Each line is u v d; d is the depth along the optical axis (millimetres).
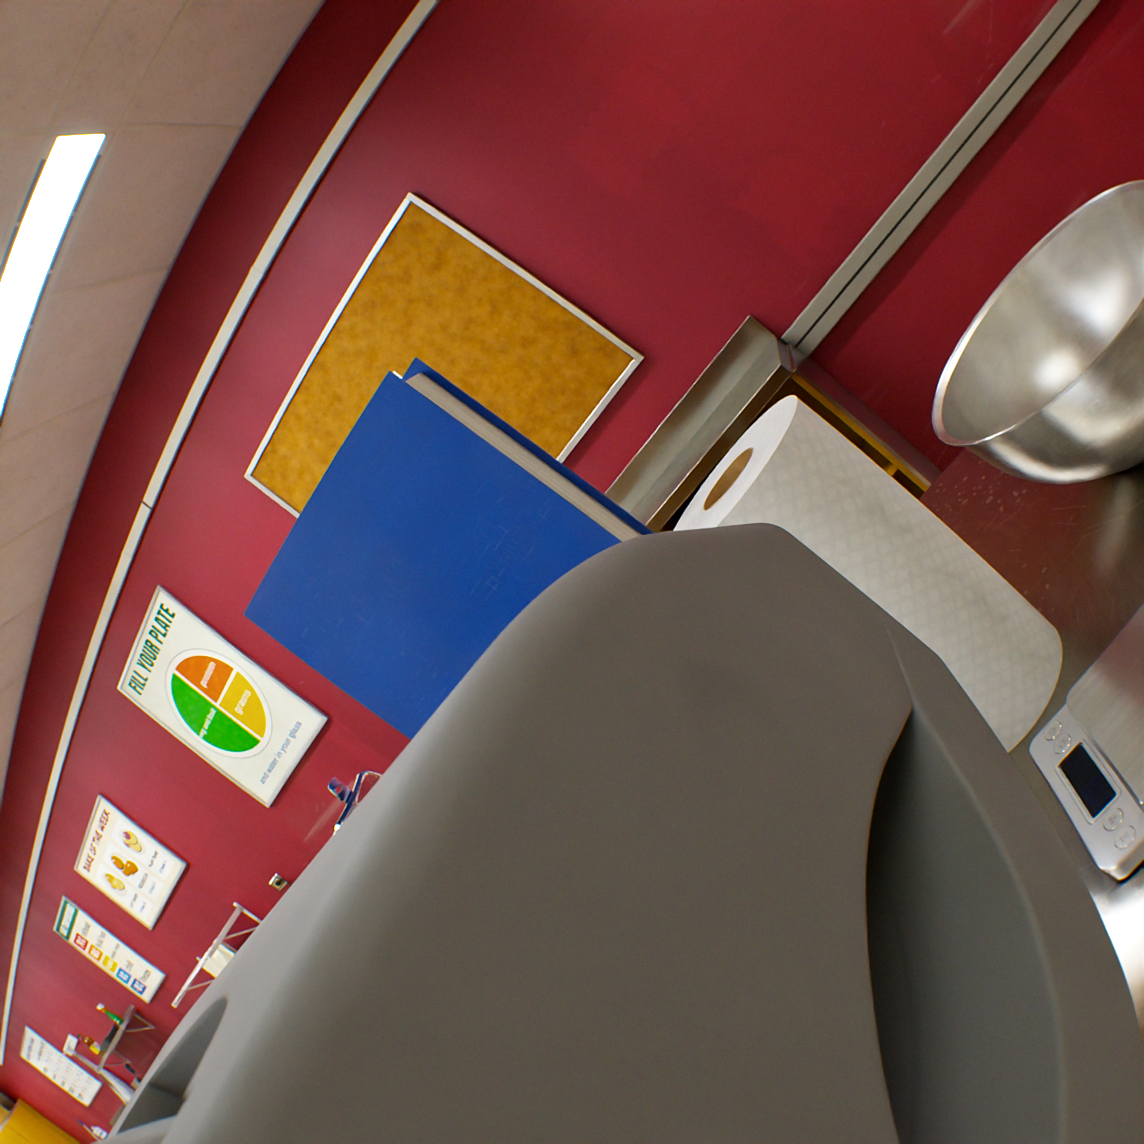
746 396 2283
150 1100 61
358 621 786
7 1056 6585
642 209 2472
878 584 456
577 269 2581
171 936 4431
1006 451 515
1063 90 2049
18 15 1243
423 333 2729
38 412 2537
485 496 727
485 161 2487
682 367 2647
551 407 2756
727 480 531
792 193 2371
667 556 61
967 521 723
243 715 3526
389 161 2530
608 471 2824
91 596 3464
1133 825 330
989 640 466
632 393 2708
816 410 2598
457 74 2382
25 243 1893
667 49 2254
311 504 752
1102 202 543
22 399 2384
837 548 453
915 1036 56
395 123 2475
